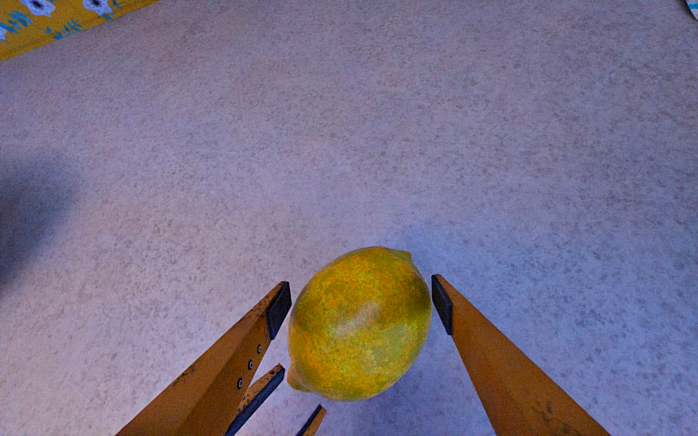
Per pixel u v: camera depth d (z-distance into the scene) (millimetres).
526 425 63
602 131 219
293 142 272
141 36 400
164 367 210
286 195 250
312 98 290
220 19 380
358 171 246
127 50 393
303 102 291
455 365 177
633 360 162
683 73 226
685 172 196
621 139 214
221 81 328
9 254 283
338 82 293
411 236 214
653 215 189
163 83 347
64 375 222
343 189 241
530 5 286
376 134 258
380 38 307
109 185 295
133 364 215
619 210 194
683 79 224
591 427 61
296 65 315
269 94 305
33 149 343
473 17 294
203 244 245
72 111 360
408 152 244
